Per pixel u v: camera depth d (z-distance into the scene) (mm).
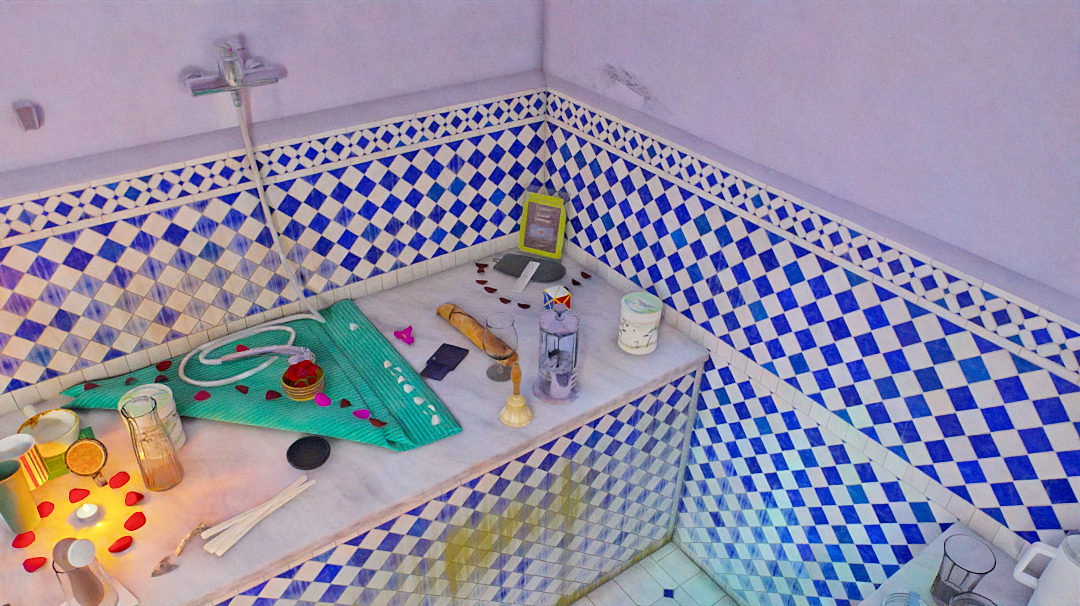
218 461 1657
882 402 1619
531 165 2364
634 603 2281
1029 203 1270
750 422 1983
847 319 1625
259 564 1435
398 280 2270
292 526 1512
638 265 2164
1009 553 1480
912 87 1373
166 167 1726
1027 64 1205
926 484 1591
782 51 1575
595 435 1917
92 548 1254
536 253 2430
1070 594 1239
